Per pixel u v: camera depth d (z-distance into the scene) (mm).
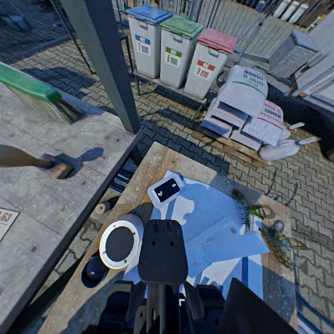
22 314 169
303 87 980
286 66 1102
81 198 139
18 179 137
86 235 723
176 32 648
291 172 1199
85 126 184
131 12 678
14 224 118
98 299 130
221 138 1067
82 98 1215
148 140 1102
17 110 178
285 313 148
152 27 701
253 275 159
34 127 170
